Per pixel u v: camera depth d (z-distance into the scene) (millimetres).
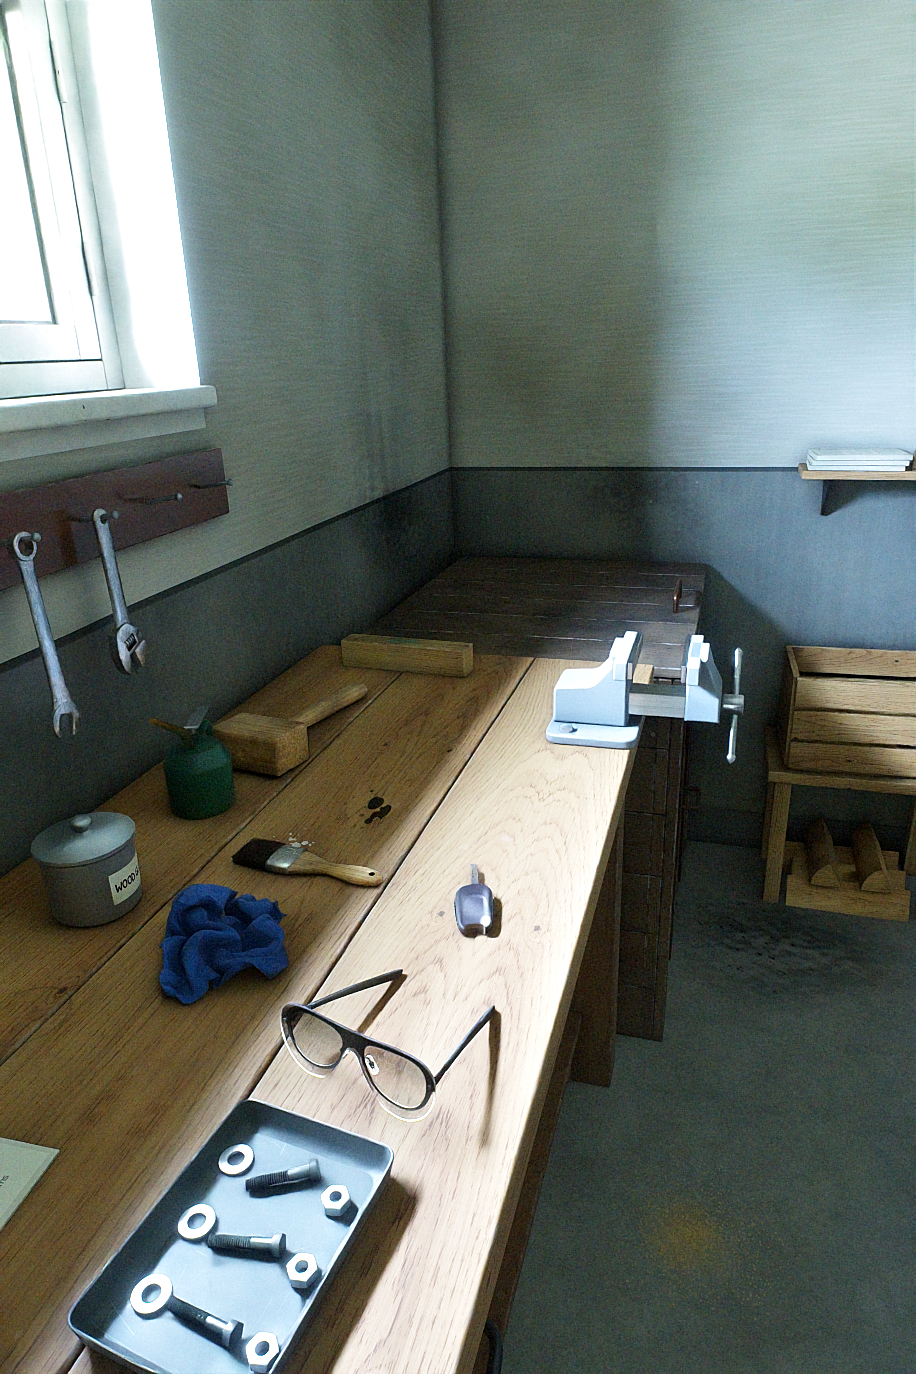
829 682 2049
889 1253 1399
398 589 2107
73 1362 487
